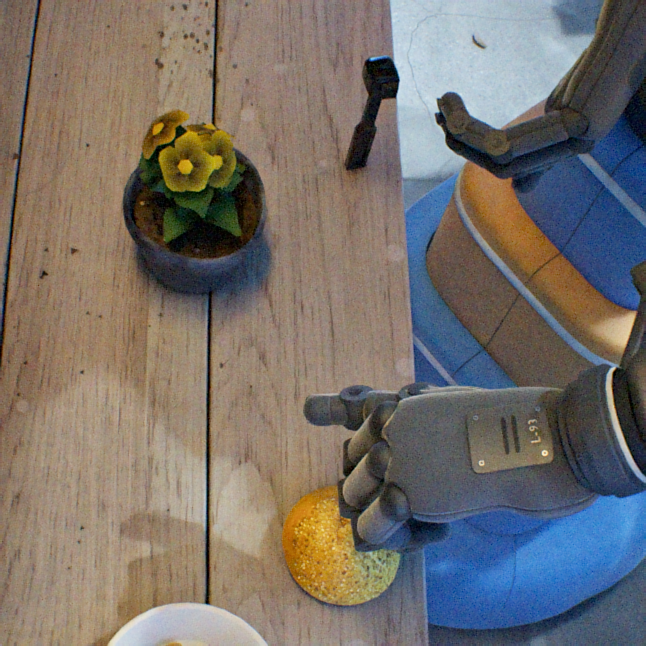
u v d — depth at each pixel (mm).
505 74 1939
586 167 989
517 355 1180
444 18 1970
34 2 908
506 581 1424
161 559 750
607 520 1459
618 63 691
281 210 862
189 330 815
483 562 1419
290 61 916
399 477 597
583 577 1447
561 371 1136
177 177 707
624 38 686
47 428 774
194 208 714
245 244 780
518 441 588
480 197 1101
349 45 929
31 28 898
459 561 1419
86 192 847
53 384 787
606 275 1055
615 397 569
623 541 1458
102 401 787
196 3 927
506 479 585
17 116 865
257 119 890
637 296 1054
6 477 757
